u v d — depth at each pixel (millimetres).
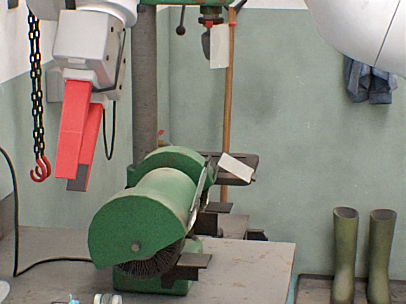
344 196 3832
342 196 3833
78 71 934
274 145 3826
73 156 922
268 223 3923
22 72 2078
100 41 925
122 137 3055
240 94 3793
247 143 3844
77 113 930
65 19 935
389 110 3702
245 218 3030
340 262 3693
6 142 2000
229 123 3673
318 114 3758
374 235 3650
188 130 3874
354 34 948
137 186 1669
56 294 1640
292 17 3671
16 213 1656
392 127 3719
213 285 1685
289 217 3899
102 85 993
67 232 1966
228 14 3664
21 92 2078
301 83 3736
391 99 3596
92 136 990
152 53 2278
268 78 3754
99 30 929
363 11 932
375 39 944
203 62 3784
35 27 2011
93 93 1005
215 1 2173
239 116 3819
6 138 1999
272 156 3840
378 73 3483
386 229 3622
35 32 2020
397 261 3867
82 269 1758
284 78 3742
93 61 924
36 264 1779
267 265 1785
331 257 3914
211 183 1788
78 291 1654
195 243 1753
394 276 3887
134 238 1520
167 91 3794
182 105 3849
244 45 3735
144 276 1560
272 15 3682
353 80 3544
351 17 935
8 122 2006
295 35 3688
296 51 3704
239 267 1774
